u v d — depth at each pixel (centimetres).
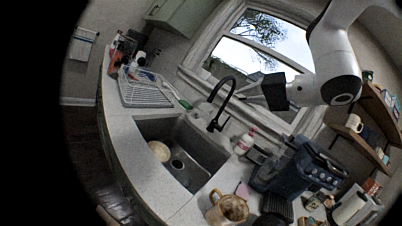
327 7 11.4
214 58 84.4
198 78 77.9
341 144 54.3
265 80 28.8
